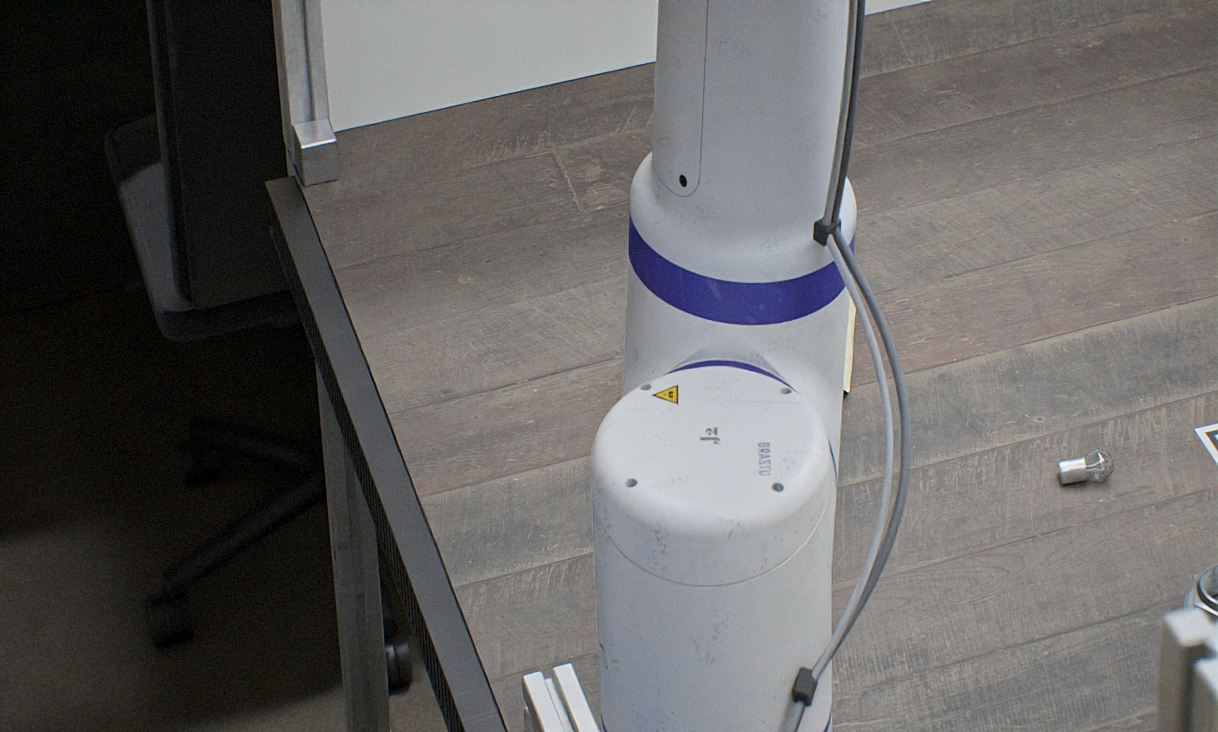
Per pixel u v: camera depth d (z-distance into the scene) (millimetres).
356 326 2747
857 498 2520
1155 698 2313
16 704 3847
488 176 2935
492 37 3023
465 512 2529
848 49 1971
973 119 2977
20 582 4037
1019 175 2894
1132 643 2363
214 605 3982
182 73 3403
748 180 2020
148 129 3918
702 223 2042
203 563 3906
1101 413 2596
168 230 3544
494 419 2628
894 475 2542
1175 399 2607
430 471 2574
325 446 3121
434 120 3020
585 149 2965
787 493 1931
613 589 1975
